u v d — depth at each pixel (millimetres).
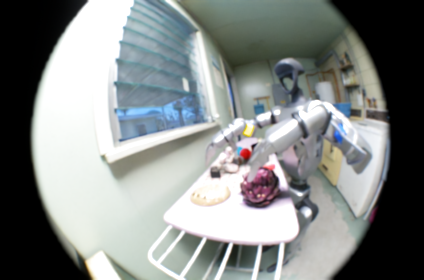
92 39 99
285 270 325
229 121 1340
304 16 434
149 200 310
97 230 116
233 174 484
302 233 271
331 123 126
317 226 543
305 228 265
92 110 168
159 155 386
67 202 67
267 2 459
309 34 736
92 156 167
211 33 1098
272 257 512
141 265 173
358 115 533
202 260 484
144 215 275
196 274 387
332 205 621
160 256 260
